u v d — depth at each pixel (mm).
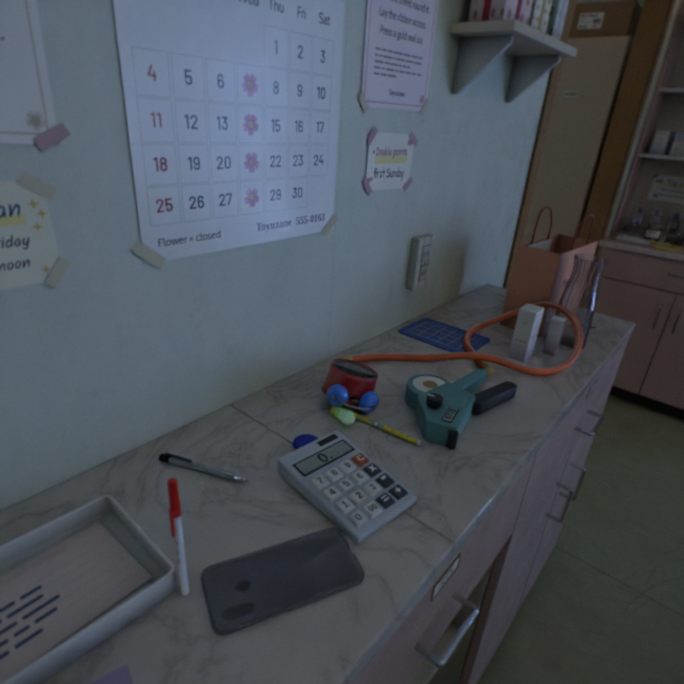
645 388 2582
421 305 1215
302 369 924
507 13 885
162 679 410
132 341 626
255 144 670
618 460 2208
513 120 1273
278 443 712
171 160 585
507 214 1451
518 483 757
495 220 1397
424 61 899
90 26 477
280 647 440
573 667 1340
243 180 675
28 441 565
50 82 467
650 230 2495
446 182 1111
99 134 516
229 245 693
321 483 603
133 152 547
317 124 746
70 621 441
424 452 714
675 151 2425
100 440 637
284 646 442
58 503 580
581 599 1537
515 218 1511
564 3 1051
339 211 856
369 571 520
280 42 648
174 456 651
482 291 1431
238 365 788
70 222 522
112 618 431
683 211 2596
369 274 993
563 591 1559
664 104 2515
